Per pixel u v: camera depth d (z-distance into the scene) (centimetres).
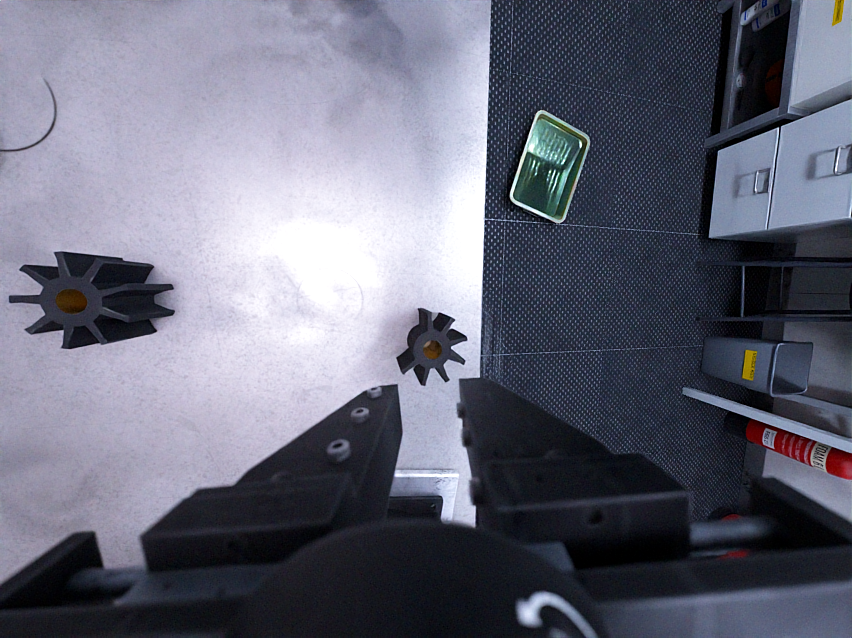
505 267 127.8
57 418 22.0
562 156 126.8
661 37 133.0
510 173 123.7
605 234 137.5
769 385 131.3
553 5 120.0
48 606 5.1
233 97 22.3
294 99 23.2
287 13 22.5
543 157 125.9
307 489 5.7
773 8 128.4
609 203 136.2
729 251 156.3
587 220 134.6
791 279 156.5
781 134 117.2
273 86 22.8
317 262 24.9
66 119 20.2
